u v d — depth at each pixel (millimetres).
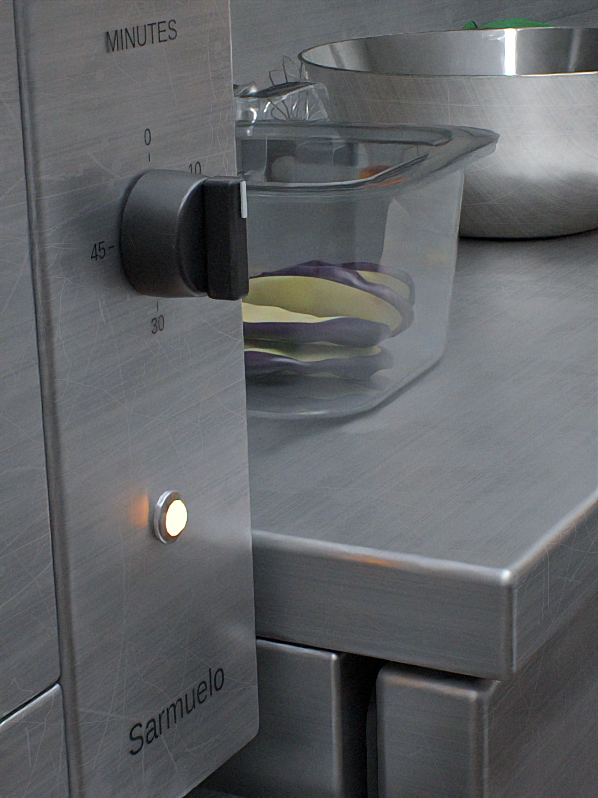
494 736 666
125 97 561
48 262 537
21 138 520
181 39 585
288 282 879
